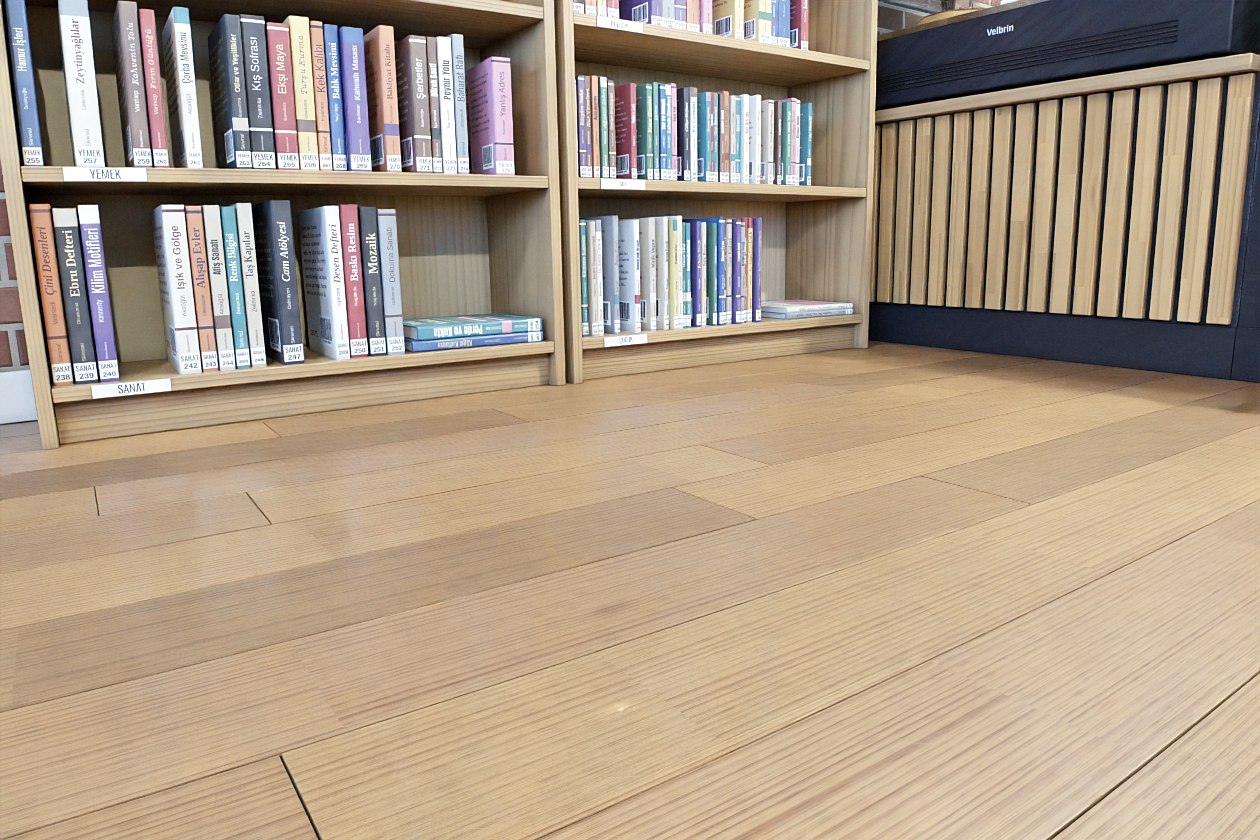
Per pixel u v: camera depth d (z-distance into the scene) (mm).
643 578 709
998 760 447
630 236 1787
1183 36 1609
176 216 1287
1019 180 1932
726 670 552
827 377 1740
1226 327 1623
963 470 1019
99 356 1252
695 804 418
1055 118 1842
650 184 1747
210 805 420
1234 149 1558
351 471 1068
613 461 1095
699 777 440
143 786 435
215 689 535
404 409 1477
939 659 559
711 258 1910
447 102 1498
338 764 455
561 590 687
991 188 1994
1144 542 763
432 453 1155
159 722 496
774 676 543
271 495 967
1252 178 1555
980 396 1500
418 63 1454
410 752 466
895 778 435
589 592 682
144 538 825
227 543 809
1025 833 389
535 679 545
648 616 636
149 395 1307
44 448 1211
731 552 765
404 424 1350
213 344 1347
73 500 958
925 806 412
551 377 1705
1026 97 1861
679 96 1801
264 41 1320
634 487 976
